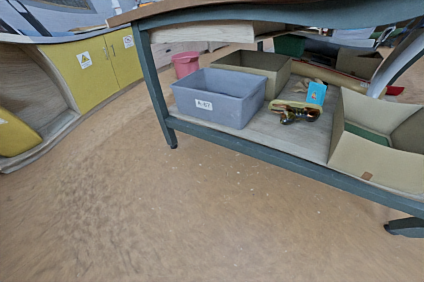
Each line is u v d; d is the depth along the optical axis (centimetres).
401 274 52.2
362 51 145.2
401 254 55.9
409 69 217.9
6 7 115.3
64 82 123.6
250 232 75.1
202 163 107.3
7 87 127.7
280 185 91.6
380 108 67.5
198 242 73.5
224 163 105.9
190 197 91.4
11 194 96.9
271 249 67.5
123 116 155.7
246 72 94.9
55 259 64.5
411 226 53.4
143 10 43.9
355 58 125.7
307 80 112.5
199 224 80.2
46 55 105.5
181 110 97.3
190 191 94.0
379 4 25.1
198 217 82.9
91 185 100.1
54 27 130.4
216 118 87.1
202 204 88.0
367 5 25.6
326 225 70.6
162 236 76.2
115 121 151.4
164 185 97.9
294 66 124.4
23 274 62.4
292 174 95.7
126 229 78.6
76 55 119.7
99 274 59.1
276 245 68.6
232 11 39.0
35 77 136.8
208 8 41.2
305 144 74.4
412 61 102.5
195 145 118.8
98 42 130.6
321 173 64.7
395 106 63.2
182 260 67.0
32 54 120.6
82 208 86.9
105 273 59.5
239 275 59.9
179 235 76.5
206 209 85.8
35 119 147.6
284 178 94.4
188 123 94.6
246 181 95.6
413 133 57.7
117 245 71.3
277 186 91.3
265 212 81.6
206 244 72.6
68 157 122.6
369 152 48.2
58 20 131.0
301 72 124.4
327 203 79.4
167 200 90.8
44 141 130.3
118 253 67.8
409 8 24.5
